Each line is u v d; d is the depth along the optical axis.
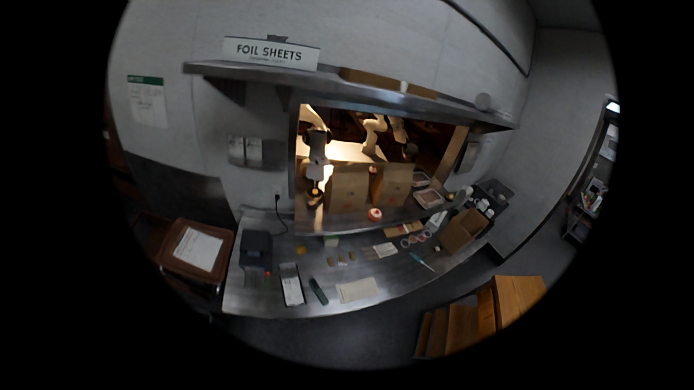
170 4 0.275
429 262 0.664
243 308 0.237
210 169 0.587
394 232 0.875
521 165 1.265
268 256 0.473
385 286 0.516
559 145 0.852
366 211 0.813
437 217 0.964
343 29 0.577
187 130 0.490
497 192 1.402
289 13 0.494
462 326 0.328
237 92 0.494
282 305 0.324
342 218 0.731
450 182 1.241
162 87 0.379
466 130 1.057
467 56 0.804
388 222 0.757
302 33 0.538
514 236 1.037
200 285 0.412
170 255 0.250
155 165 0.440
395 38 0.649
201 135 0.525
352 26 0.582
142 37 0.249
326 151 1.521
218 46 0.443
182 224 0.450
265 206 0.763
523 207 1.082
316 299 0.400
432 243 0.809
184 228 0.437
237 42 0.323
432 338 0.347
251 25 0.464
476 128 1.016
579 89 0.650
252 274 0.376
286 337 0.352
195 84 0.451
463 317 0.395
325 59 0.601
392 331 0.520
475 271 1.036
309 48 0.398
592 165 1.430
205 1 0.351
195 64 0.231
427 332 0.454
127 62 0.232
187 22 0.348
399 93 0.410
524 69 1.112
